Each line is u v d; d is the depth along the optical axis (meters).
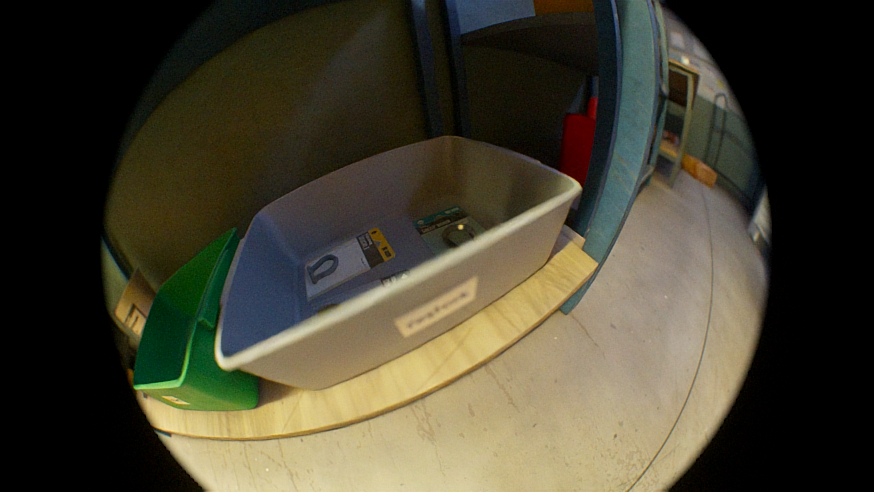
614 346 0.266
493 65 0.509
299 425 0.129
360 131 0.492
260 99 0.290
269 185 0.438
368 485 0.155
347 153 0.512
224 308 0.108
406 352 0.190
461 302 0.173
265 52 0.212
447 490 0.151
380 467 0.184
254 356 0.080
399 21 0.317
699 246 0.341
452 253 0.125
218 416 0.100
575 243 0.274
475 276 0.158
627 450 0.108
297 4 0.136
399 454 0.204
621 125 0.130
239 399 0.111
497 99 0.604
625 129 0.128
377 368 0.185
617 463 0.099
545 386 0.257
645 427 0.121
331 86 0.374
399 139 0.560
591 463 0.125
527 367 0.290
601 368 0.247
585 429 0.178
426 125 0.540
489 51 0.468
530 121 0.725
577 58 0.379
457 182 0.387
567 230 0.297
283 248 0.288
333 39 0.286
